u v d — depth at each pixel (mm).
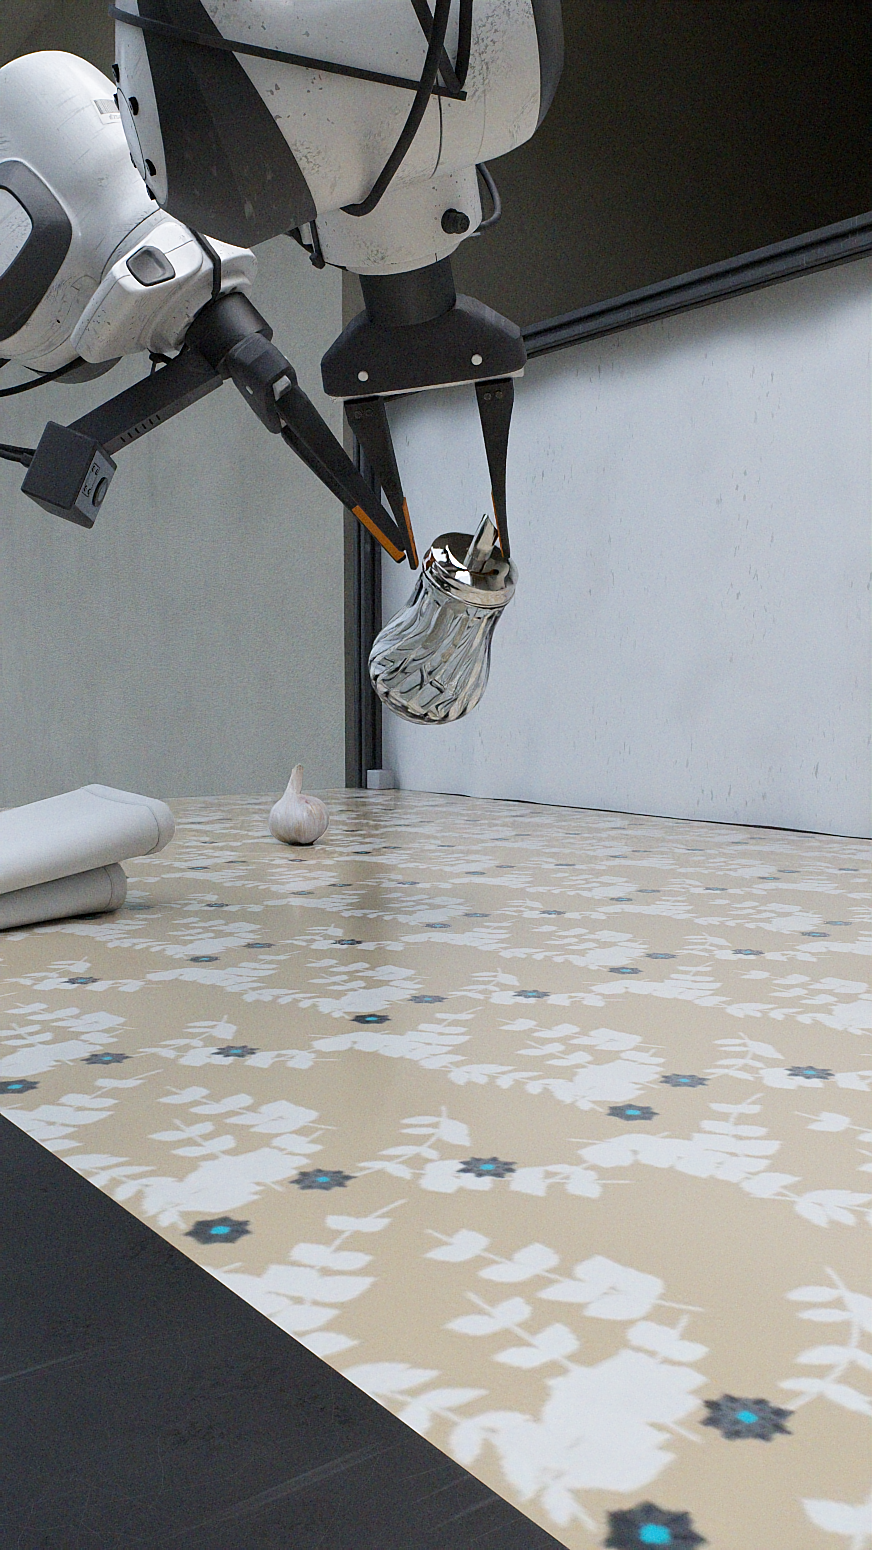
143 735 2814
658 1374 278
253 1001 607
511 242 2286
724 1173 392
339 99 489
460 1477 166
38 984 642
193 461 2558
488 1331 297
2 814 842
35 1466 168
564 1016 579
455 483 1736
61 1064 506
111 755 2967
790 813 1333
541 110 531
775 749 1346
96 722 3033
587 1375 278
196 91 472
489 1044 534
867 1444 252
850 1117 443
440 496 1754
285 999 611
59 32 3039
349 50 483
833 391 1260
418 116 469
